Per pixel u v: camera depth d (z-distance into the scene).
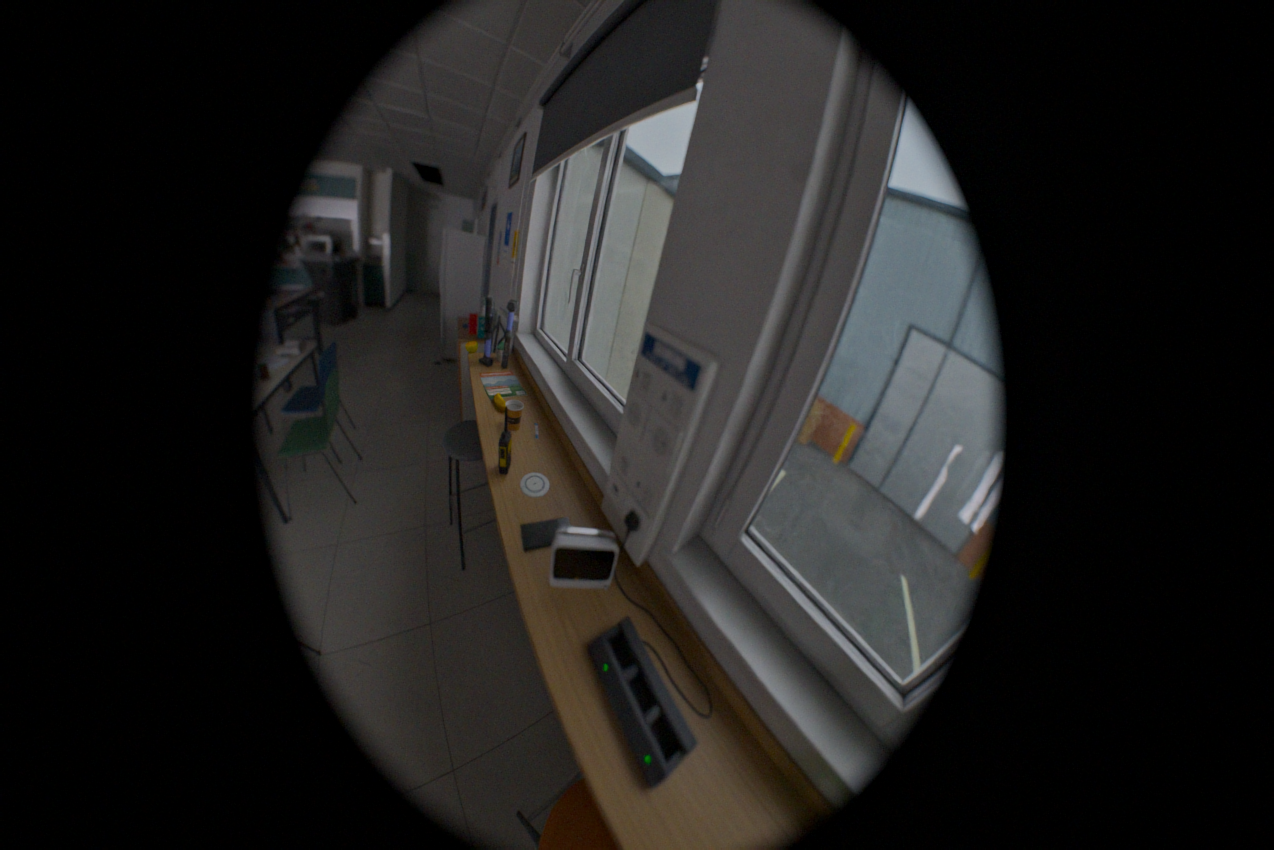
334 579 0.909
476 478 1.998
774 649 0.422
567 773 0.780
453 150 2.536
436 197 5.539
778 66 0.269
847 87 0.245
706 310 0.457
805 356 0.400
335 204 3.003
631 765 0.311
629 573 0.642
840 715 0.310
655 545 0.617
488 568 1.451
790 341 0.437
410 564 1.231
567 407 0.992
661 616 0.566
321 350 2.339
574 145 0.788
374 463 1.632
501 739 0.801
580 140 0.750
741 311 0.400
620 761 0.313
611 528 0.750
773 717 0.355
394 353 3.119
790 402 0.429
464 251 2.997
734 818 0.252
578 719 0.351
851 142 0.286
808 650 0.408
